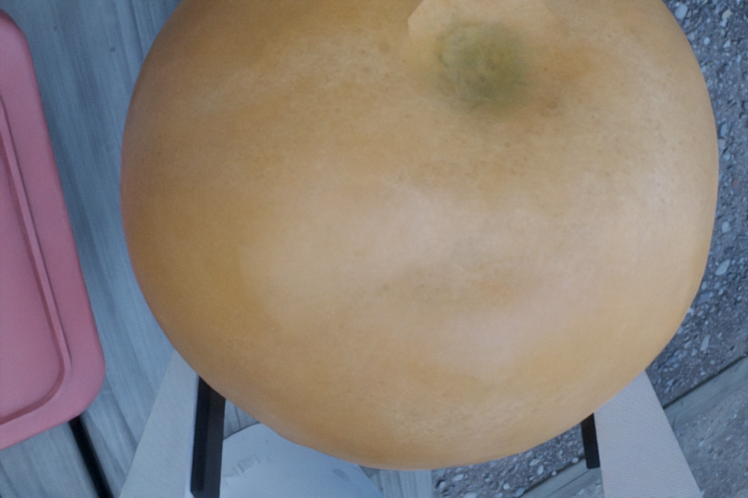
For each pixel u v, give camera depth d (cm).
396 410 12.2
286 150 11.6
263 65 11.8
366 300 11.8
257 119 11.7
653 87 12.3
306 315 11.9
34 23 39.1
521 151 11.7
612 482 15.8
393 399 12.1
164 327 13.5
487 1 12.2
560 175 11.8
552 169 11.8
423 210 11.5
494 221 11.6
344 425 12.6
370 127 11.5
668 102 12.4
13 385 39.6
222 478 53.1
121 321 47.8
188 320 12.8
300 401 12.6
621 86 12.1
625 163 12.0
